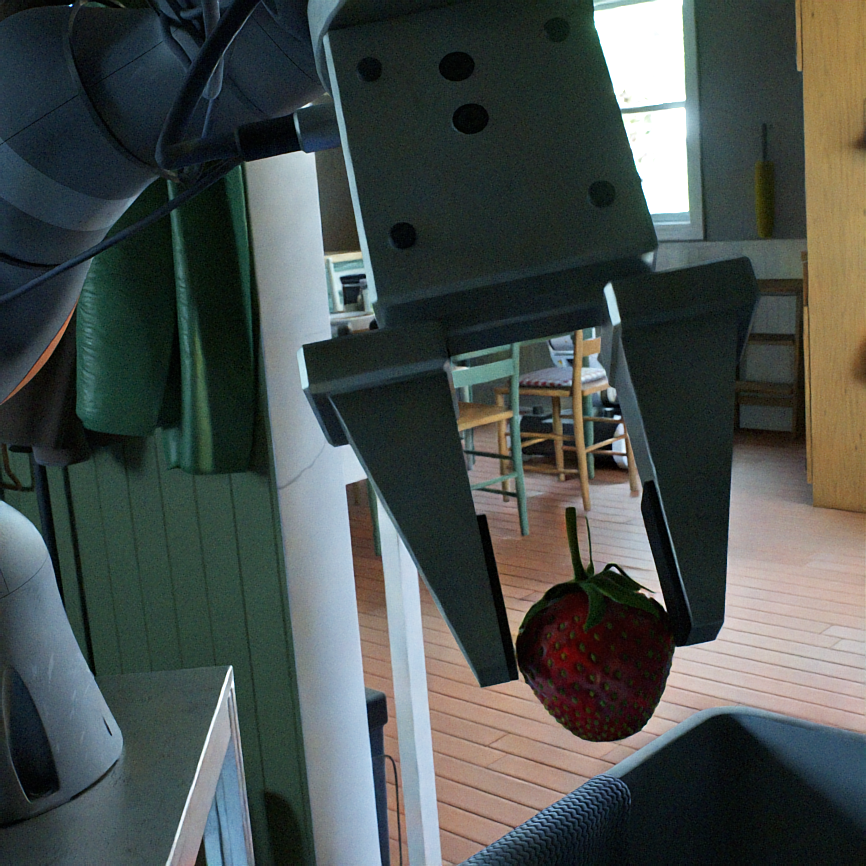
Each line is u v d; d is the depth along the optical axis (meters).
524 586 3.941
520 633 0.266
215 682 1.185
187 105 0.329
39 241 0.843
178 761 1.023
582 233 0.279
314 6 0.312
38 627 0.981
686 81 5.882
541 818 0.741
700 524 0.259
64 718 0.984
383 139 0.293
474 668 0.255
